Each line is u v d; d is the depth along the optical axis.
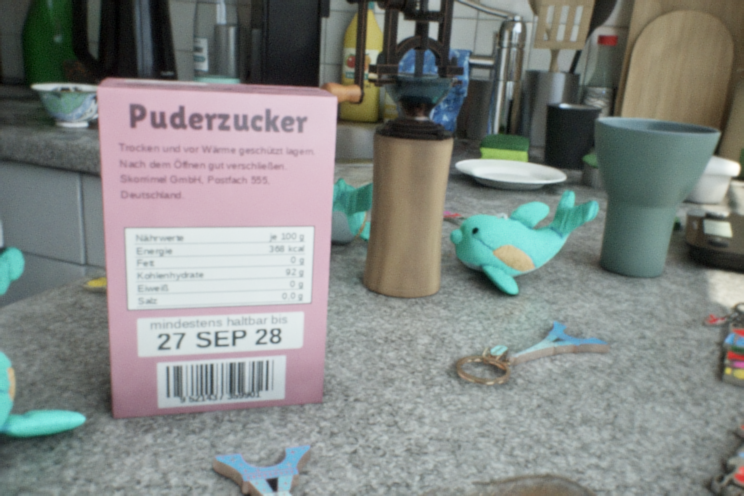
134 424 0.331
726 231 0.672
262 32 1.336
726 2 1.156
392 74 0.468
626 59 1.212
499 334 0.457
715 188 0.866
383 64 0.464
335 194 0.572
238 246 0.324
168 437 0.323
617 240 0.584
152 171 0.305
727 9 1.156
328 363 0.402
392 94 0.481
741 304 0.536
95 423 0.330
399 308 0.488
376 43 1.375
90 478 0.292
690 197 0.874
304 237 0.331
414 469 0.311
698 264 0.633
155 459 0.306
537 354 0.425
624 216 0.576
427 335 0.448
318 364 0.353
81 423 0.322
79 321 0.436
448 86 0.478
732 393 0.400
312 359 0.351
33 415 0.310
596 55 1.285
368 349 0.423
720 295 0.557
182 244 0.317
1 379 0.292
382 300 0.501
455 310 0.491
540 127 1.246
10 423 0.300
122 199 0.305
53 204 1.065
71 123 1.126
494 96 1.129
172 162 0.306
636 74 1.190
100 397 0.352
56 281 1.102
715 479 0.311
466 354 0.425
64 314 0.444
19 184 1.080
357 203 0.564
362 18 0.445
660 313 0.511
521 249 0.540
